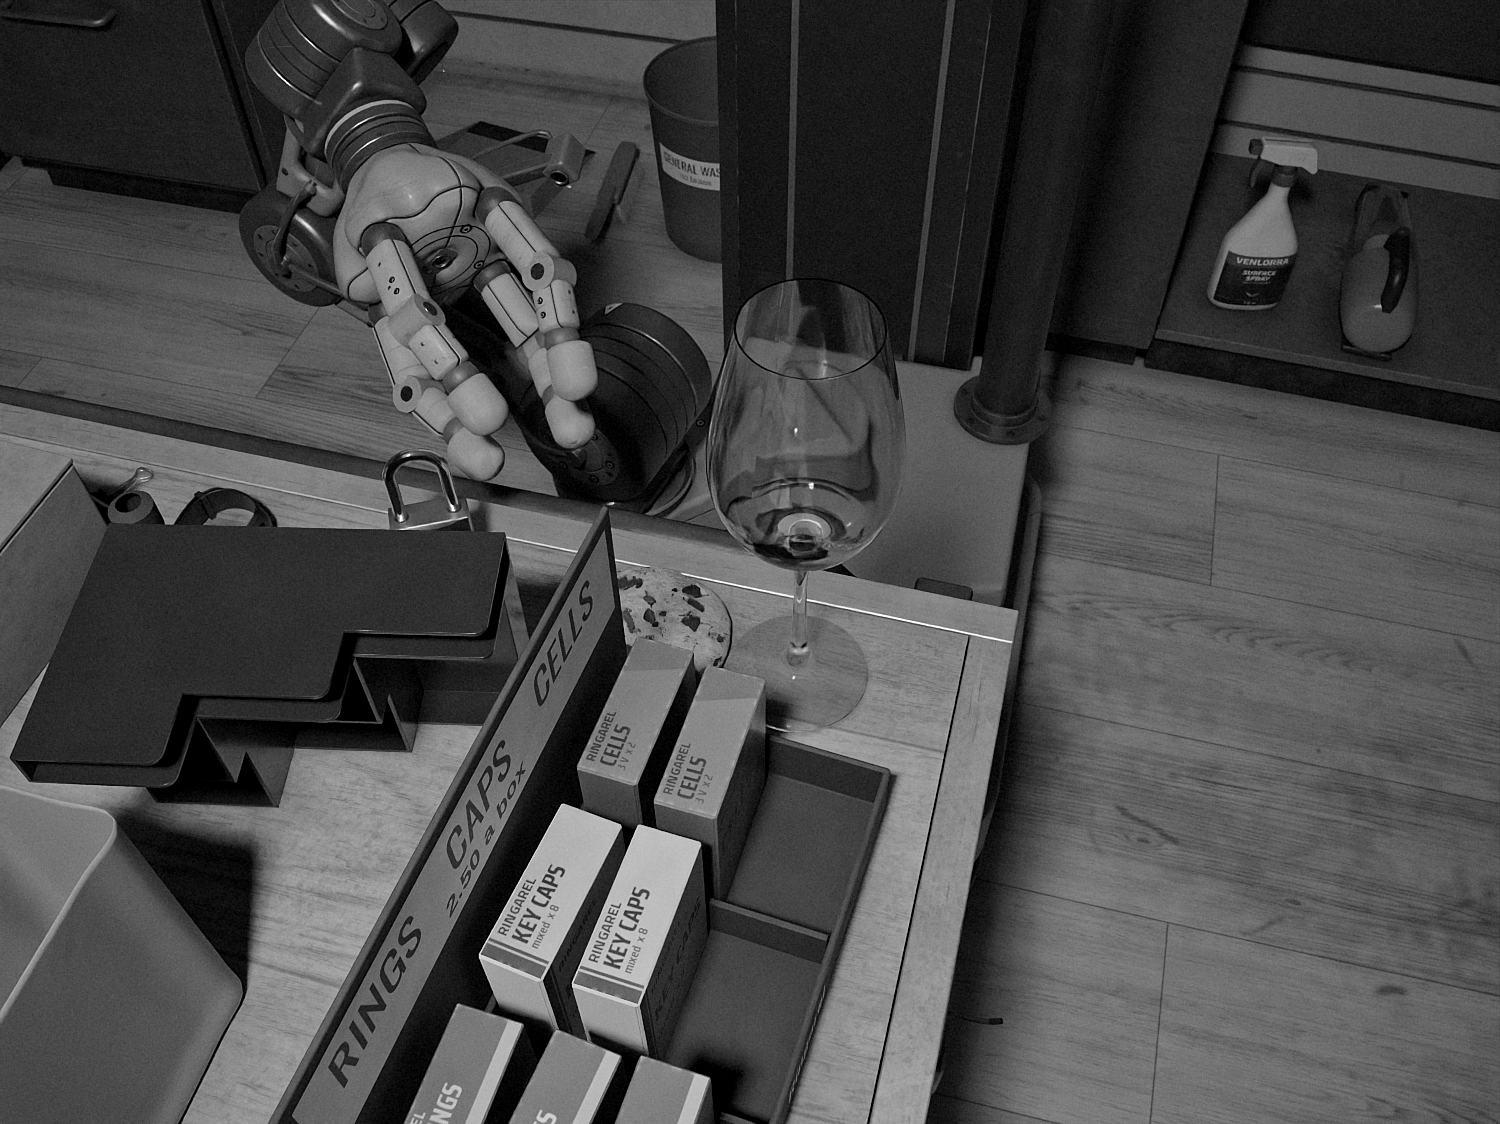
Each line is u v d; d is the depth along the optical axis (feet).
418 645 1.825
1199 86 5.143
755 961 1.886
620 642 1.921
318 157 2.514
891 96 3.542
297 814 2.046
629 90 8.084
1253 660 5.490
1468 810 5.044
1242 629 5.590
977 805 2.056
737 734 1.785
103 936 1.504
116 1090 1.587
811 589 2.321
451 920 1.544
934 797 2.065
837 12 3.396
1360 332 6.027
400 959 1.426
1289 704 5.354
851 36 3.438
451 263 2.460
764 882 1.962
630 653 1.868
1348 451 6.240
